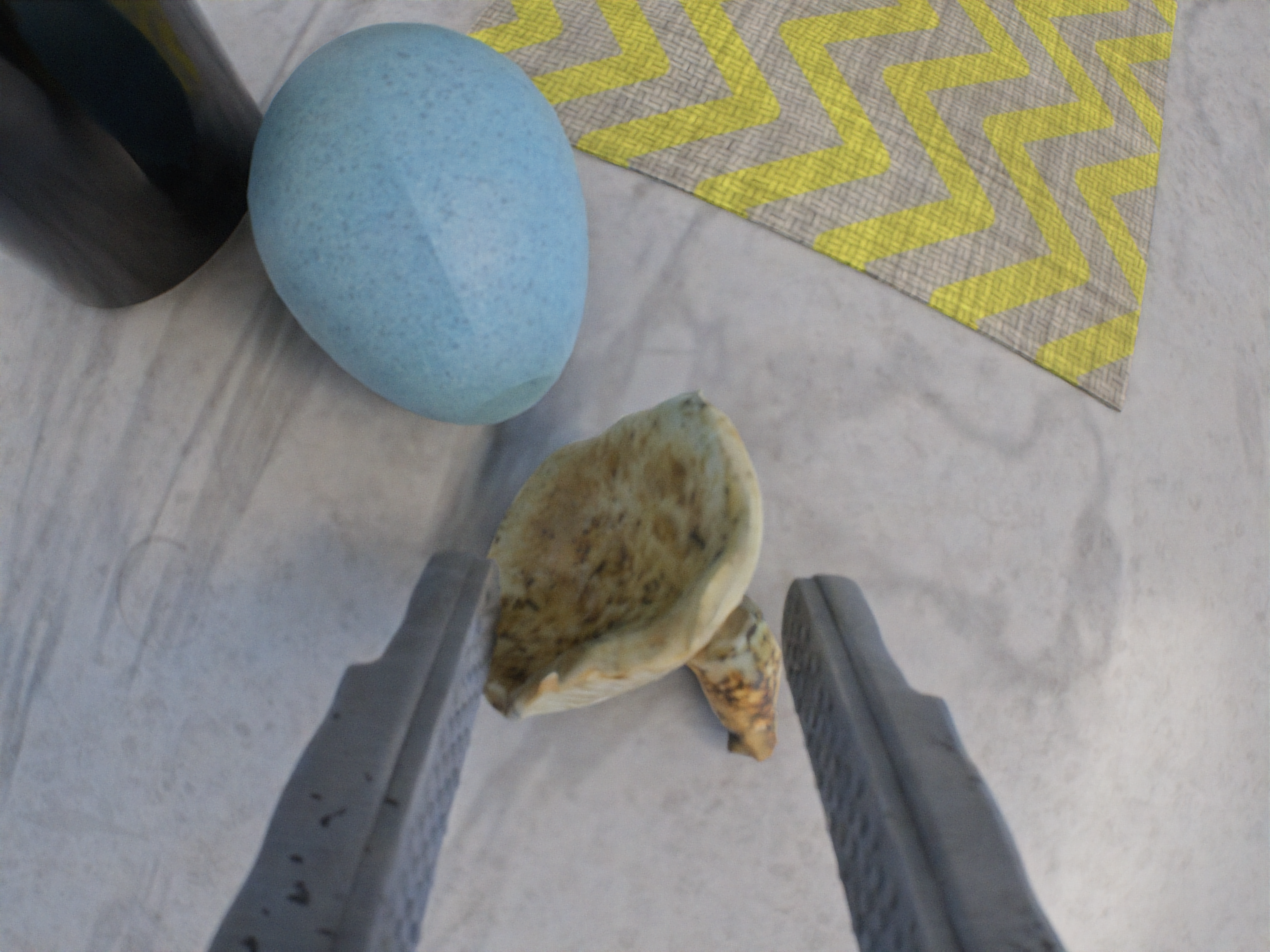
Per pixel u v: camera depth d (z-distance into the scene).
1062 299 0.168
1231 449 0.166
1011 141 0.177
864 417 0.162
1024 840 0.146
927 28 0.183
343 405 0.157
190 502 0.152
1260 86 0.191
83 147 0.103
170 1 0.106
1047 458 0.162
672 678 0.150
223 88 0.132
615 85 0.173
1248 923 0.143
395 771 0.078
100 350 0.157
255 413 0.156
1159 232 0.176
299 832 0.067
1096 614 0.156
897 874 0.069
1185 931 0.142
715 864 0.143
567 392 0.160
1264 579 0.160
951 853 0.069
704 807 0.146
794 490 0.158
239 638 0.147
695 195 0.169
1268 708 0.153
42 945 0.131
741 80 0.175
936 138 0.175
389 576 0.151
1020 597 0.156
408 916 0.069
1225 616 0.157
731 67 0.176
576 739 0.147
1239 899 0.144
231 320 0.160
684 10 0.179
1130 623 0.156
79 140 0.102
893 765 0.083
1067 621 0.156
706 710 0.149
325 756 0.077
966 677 0.152
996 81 0.180
